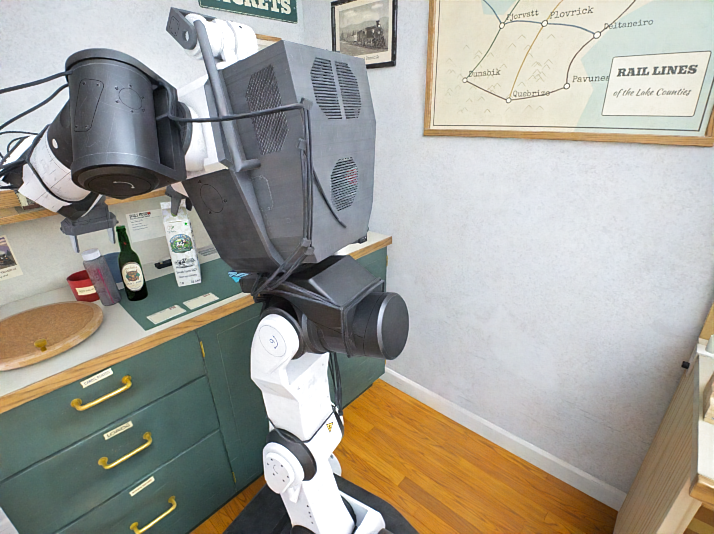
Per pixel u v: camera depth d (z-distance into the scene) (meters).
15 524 0.751
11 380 0.716
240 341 1.096
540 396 1.344
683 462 0.679
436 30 1.184
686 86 0.819
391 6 1.264
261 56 0.428
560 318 1.205
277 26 1.484
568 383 1.253
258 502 1.140
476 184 1.264
